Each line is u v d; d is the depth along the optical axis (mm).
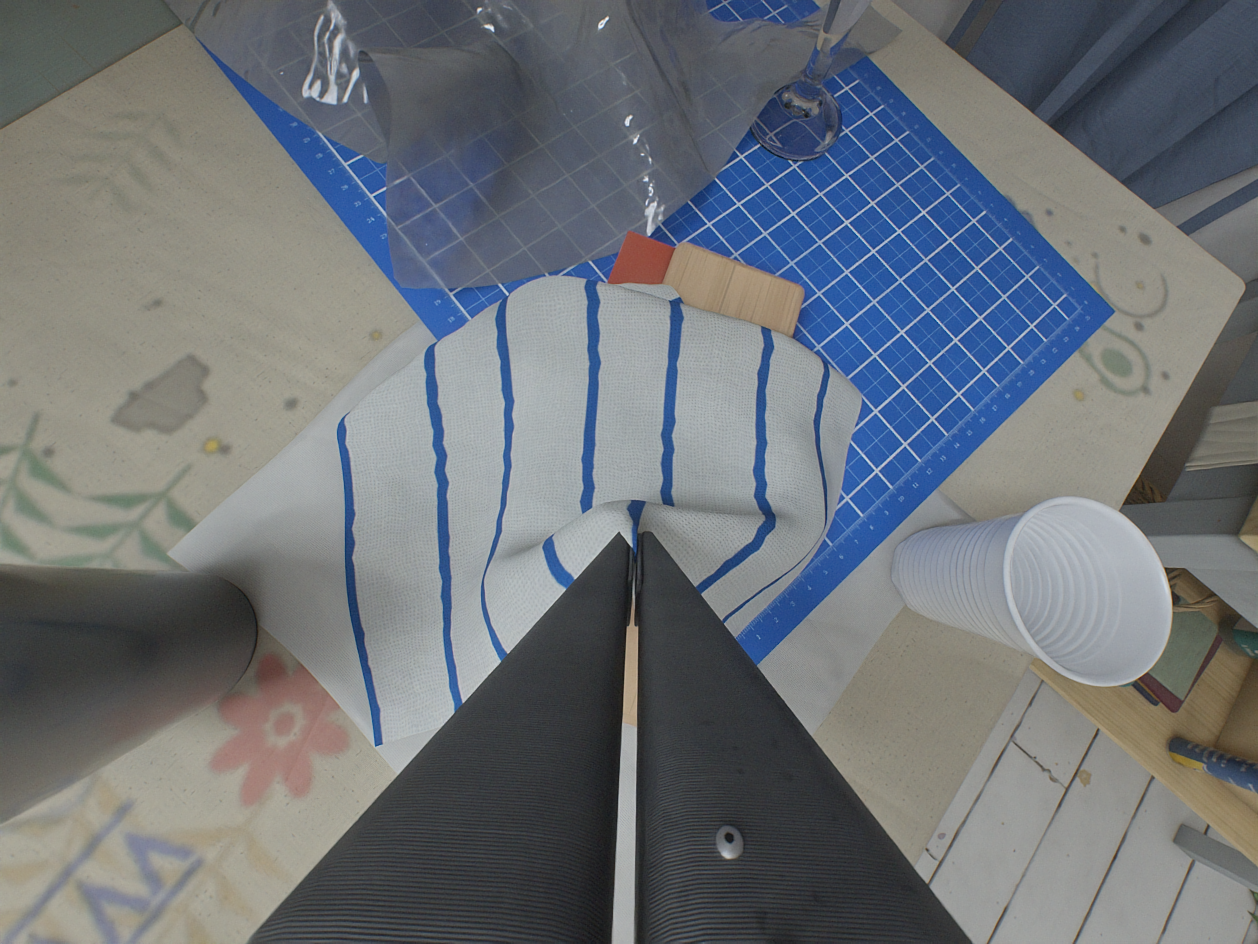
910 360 248
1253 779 802
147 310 212
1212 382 785
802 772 55
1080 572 180
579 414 198
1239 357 735
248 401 209
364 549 200
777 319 216
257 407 209
